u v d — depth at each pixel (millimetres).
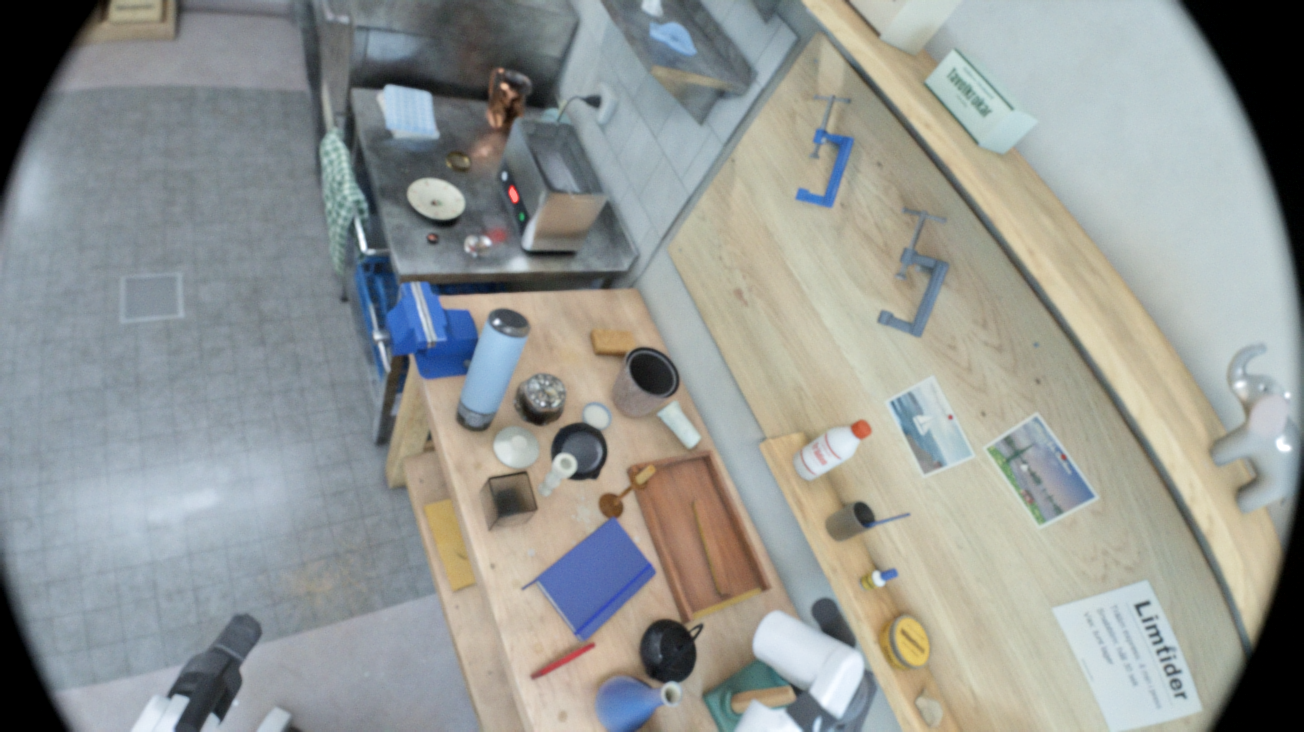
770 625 700
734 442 1369
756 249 1207
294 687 1473
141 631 1361
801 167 1085
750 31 1142
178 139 2181
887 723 1104
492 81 1628
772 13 1089
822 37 1000
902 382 978
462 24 1505
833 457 1031
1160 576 683
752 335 1250
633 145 1517
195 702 659
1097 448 740
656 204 1472
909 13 718
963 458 904
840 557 1038
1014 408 830
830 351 1091
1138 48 629
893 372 990
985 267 837
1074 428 763
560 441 1106
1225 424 619
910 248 896
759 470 1314
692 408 1455
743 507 1360
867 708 769
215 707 712
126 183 1975
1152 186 654
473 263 1357
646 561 1154
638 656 1063
